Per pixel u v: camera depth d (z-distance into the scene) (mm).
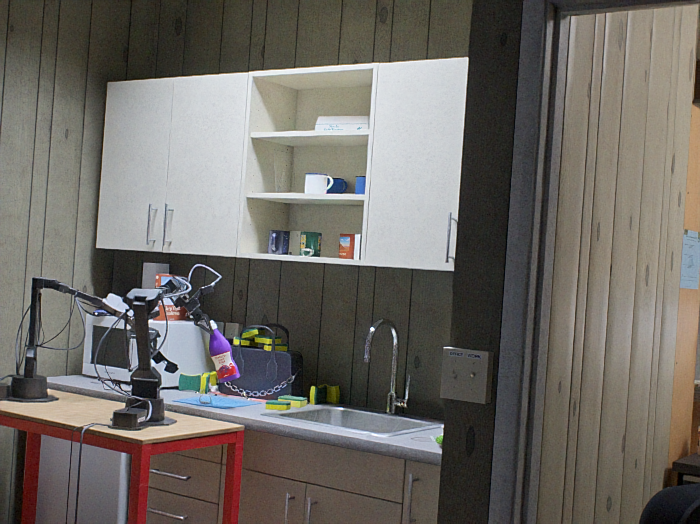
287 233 4006
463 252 2401
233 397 4033
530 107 2306
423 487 3173
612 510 3034
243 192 3986
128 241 4337
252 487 3558
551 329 2599
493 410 2340
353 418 3882
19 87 4169
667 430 3427
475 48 2406
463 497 2374
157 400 3408
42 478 4124
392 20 4016
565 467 2728
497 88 2369
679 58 3326
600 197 2825
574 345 2730
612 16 2827
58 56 4321
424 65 3545
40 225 4291
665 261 3322
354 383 4040
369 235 3644
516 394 2297
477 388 2334
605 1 2264
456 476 2386
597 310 2851
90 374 4318
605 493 2978
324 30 4198
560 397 2670
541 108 2305
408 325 3914
